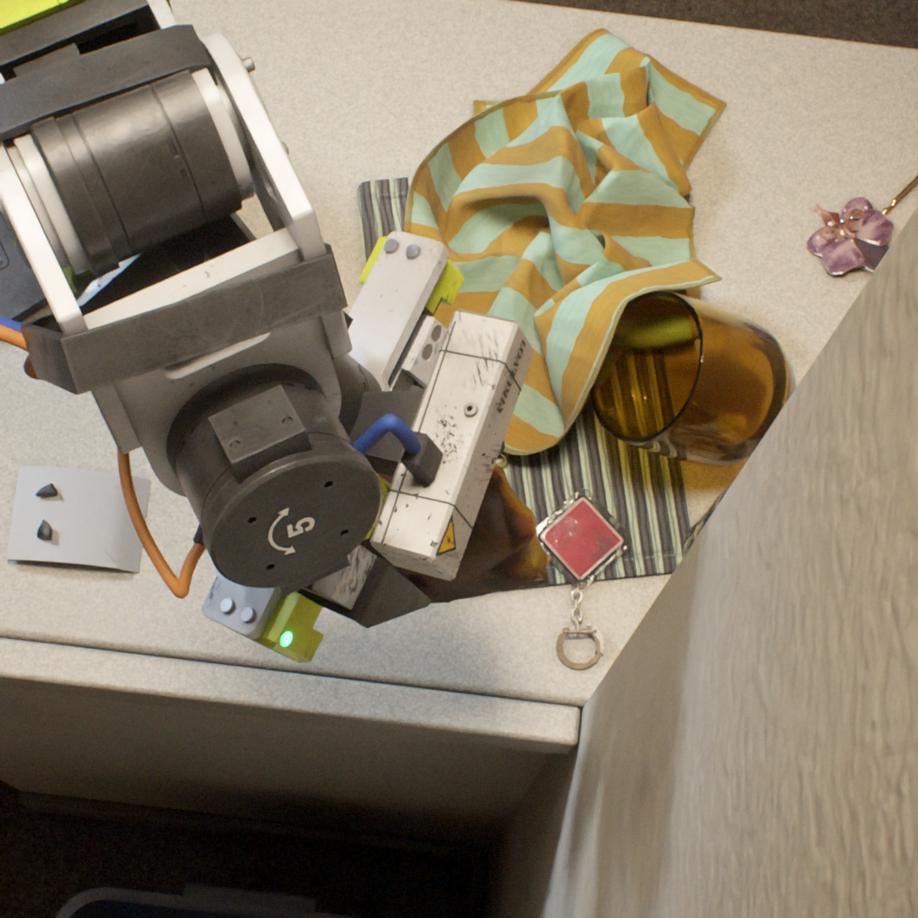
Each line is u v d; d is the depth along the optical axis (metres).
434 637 0.897
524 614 0.902
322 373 0.561
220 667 0.890
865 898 0.309
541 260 0.935
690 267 0.916
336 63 0.986
